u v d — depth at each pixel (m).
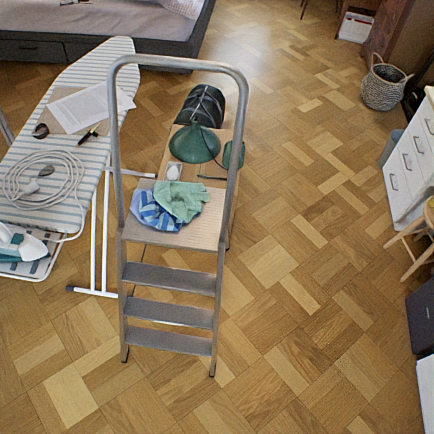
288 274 1.926
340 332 1.746
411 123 1.980
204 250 1.100
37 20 2.631
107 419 1.445
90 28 2.651
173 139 1.846
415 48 2.696
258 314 1.784
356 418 1.501
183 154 1.802
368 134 2.665
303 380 1.598
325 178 2.358
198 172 1.782
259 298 1.835
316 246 2.041
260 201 2.208
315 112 2.771
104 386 1.528
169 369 1.597
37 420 1.414
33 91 2.742
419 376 1.530
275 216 2.148
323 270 1.952
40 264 0.916
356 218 2.178
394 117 2.828
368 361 1.661
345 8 3.250
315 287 1.889
